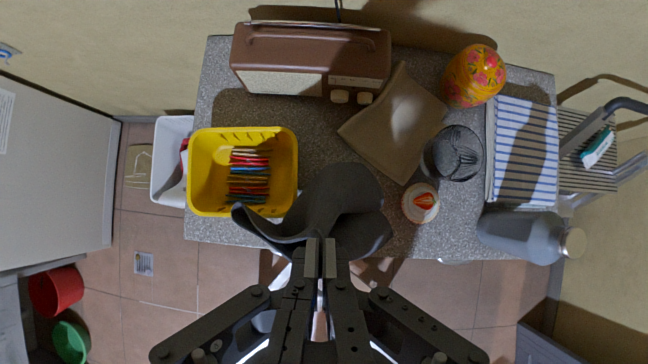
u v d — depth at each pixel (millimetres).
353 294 132
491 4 404
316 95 550
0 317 718
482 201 565
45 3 393
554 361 1039
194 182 494
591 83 579
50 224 941
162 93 991
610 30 370
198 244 1403
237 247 1403
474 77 456
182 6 473
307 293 132
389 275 1402
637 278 835
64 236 1022
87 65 709
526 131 534
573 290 1208
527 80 581
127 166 1404
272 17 518
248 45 440
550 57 518
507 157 530
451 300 1396
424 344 108
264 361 92
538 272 1406
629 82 516
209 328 110
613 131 763
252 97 572
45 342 1347
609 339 905
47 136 906
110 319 1370
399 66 528
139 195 1413
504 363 1374
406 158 562
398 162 562
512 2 386
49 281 1287
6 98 685
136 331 1369
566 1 344
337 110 572
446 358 99
